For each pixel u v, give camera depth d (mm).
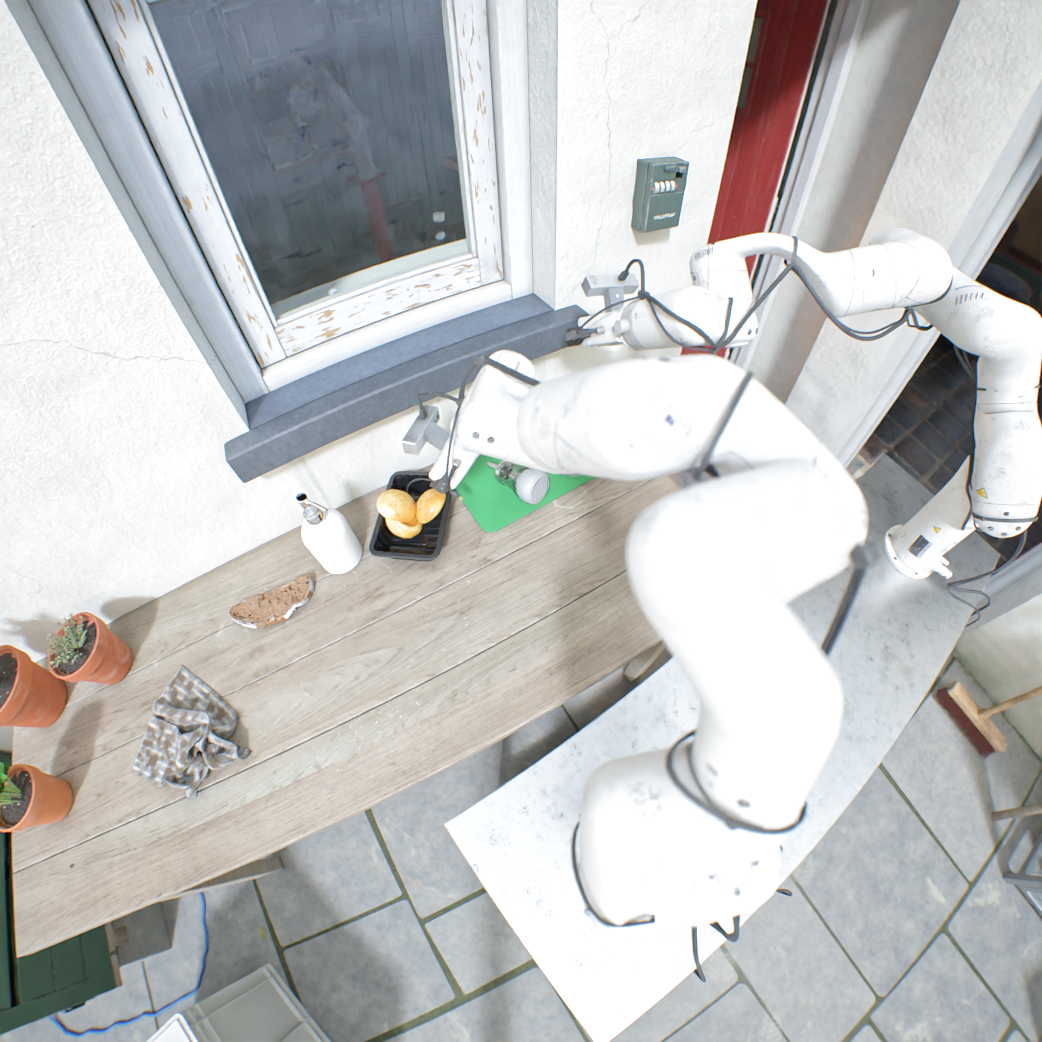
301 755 628
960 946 876
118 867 498
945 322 455
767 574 198
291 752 630
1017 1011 734
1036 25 534
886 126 997
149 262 428
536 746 1384
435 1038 870
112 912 458
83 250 367
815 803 542
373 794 599
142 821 544
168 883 495
